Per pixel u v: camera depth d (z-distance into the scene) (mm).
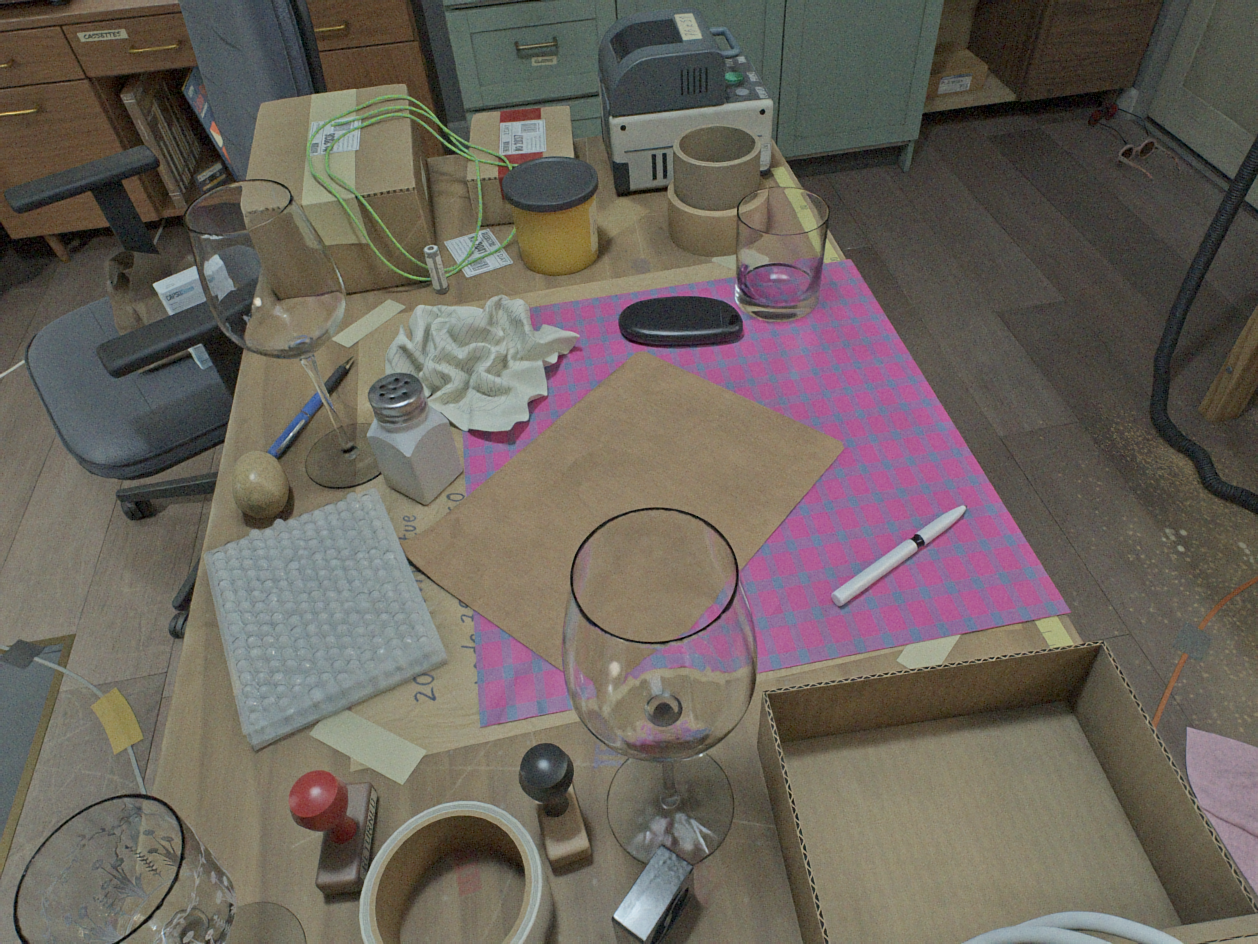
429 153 2448
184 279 1341
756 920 469
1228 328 2111
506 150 952
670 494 675
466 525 662
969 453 692
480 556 642
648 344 803
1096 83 2743
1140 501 1758
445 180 1032
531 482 690
